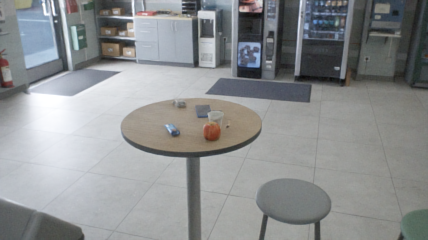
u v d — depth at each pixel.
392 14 5.565
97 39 7.302
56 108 4.944
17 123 4.469
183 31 6.661
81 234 1.659
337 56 5.679
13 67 5.428
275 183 1.825
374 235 2.627
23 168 3.478
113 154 3.742
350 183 3.257
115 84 5.953
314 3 6.254
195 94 5.503
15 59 5.449
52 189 3.153
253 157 3.693
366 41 5.977
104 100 5.244
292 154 3.756
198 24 6.686
